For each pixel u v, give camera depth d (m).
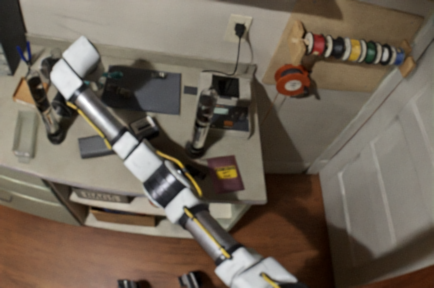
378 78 1.330
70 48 0.671
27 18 0.938
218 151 0.969
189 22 1.042
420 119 1.217
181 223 0.598
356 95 1.432
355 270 1.328
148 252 1.362
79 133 0.856
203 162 0.927
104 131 0.671
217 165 0.920
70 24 0.986
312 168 1.920
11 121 0.783
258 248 1.549
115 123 0.684
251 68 1.207
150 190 0.637
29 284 0.951
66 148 0.806
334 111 1.505
